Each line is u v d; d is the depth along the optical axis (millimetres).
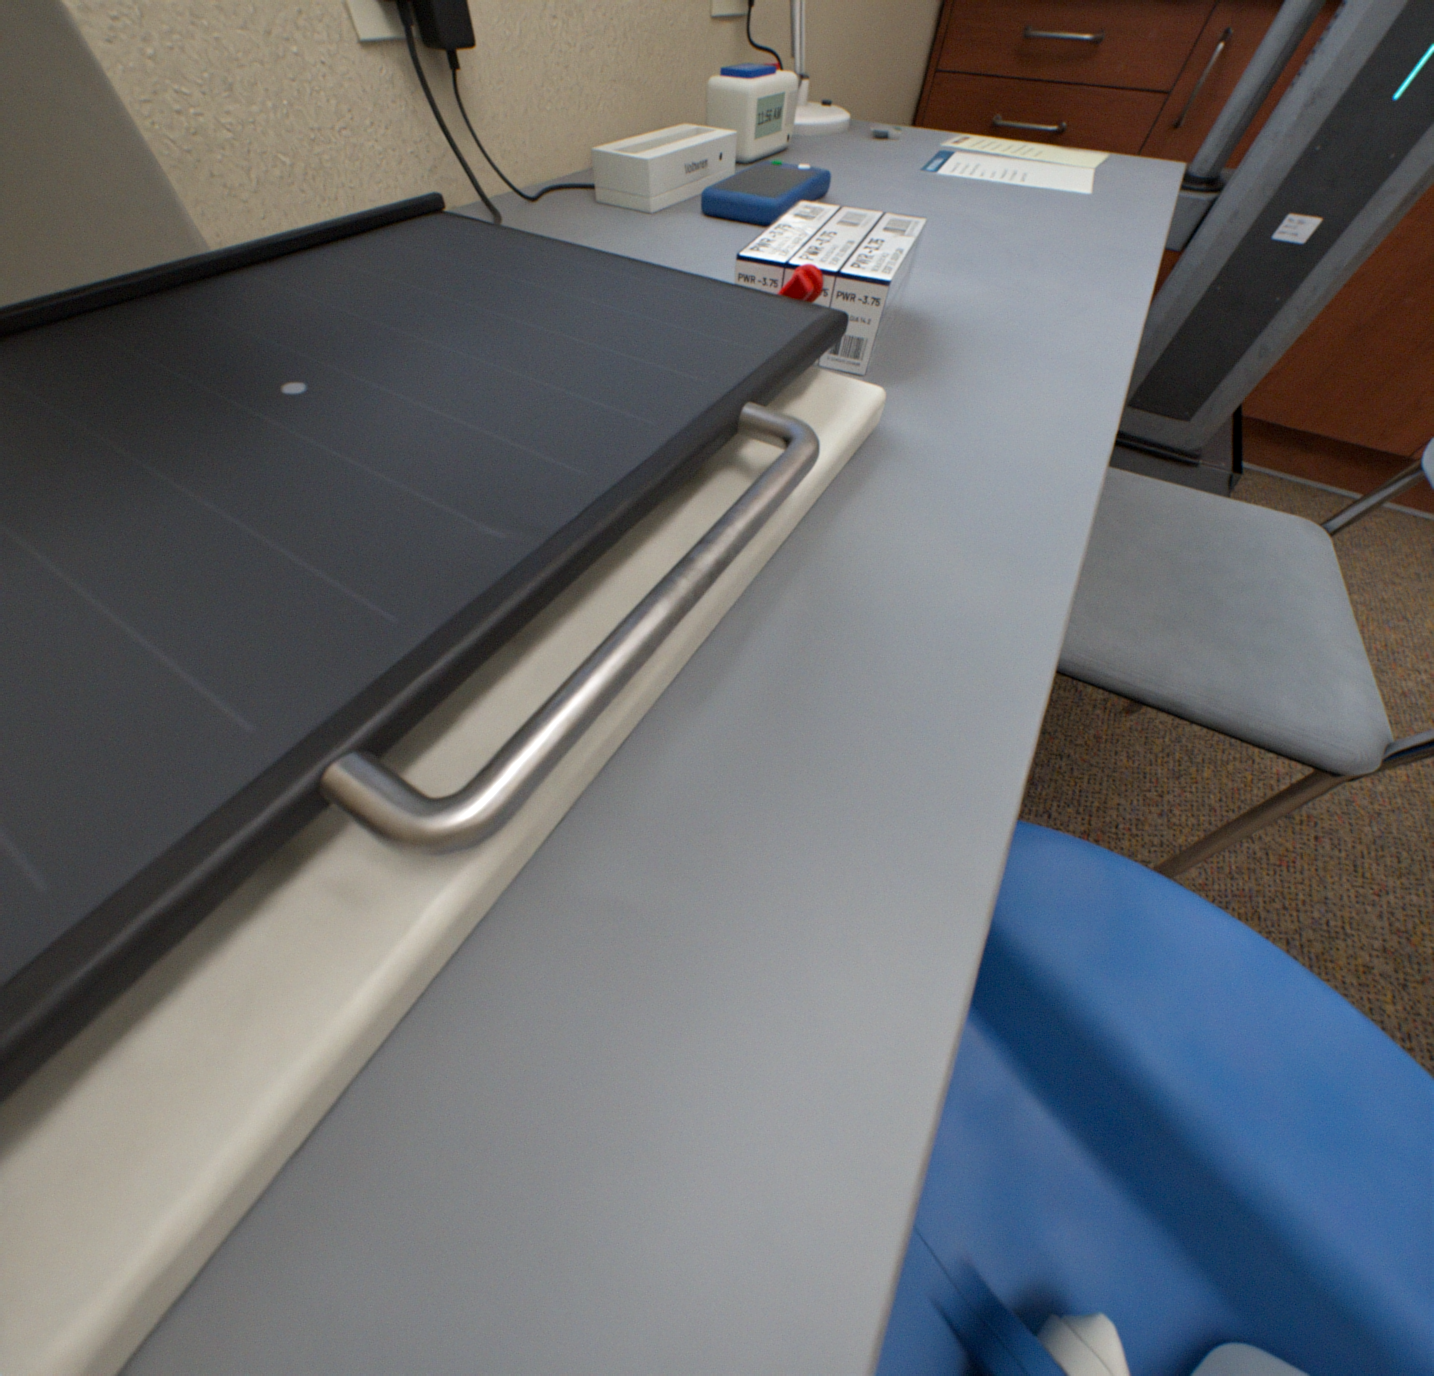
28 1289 83
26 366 202
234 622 128
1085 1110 189
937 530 234
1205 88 1145
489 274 271
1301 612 588
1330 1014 186
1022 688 183
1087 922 202
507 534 150
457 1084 116
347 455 172
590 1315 97
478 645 130
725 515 159
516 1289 98
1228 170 1071
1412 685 1102
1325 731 502
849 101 1105
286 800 103
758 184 507
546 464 171
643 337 230
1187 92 1161
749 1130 112
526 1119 113
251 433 178
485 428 183
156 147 358
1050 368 332
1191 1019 184
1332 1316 151
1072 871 214
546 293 257
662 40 657
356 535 148
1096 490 254
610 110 639
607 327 235
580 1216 104
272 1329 95
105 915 89
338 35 409
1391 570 1318
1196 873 861
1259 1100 171
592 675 122
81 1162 91
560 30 548
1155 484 733
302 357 212
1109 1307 168
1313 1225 155
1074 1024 188
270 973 109
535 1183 107
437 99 483
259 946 112
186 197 379
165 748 108
